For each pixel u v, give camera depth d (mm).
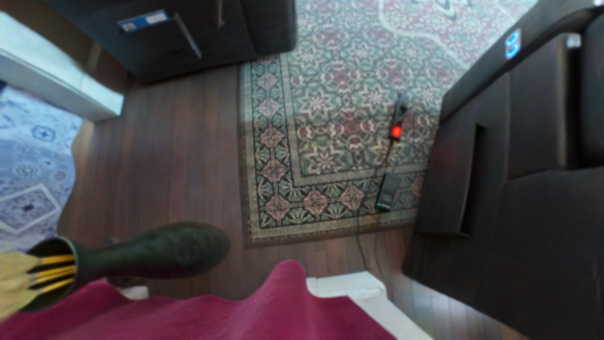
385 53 1055
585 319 218
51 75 667
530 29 439
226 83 1023
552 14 398
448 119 819
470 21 1142
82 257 253
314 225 853
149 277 421
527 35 443
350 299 538
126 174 917
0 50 575
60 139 861
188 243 531
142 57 775
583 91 302
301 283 435
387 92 995
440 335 741
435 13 1150
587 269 227
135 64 844
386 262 821
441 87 1006
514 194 374
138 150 945
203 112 985
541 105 360
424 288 791
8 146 678
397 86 1003
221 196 889
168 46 760
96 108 894
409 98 952
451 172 587
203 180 906
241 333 272
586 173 258
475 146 563
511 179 399
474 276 404
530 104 388
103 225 859
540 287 264
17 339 355
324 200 876
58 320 400
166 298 574
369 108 973
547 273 262
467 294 402
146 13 630
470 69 701
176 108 995
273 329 238
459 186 525
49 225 784
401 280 802
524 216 333
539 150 340
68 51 737
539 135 348
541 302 257
